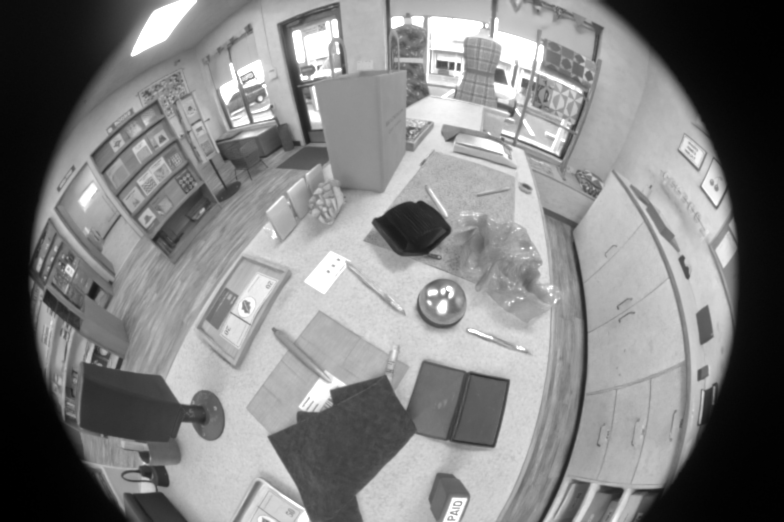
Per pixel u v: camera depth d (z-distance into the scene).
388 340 0.321
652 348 0.398
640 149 0.667
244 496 0.155
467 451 0.220
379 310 0.350
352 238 0.439
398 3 0.831
